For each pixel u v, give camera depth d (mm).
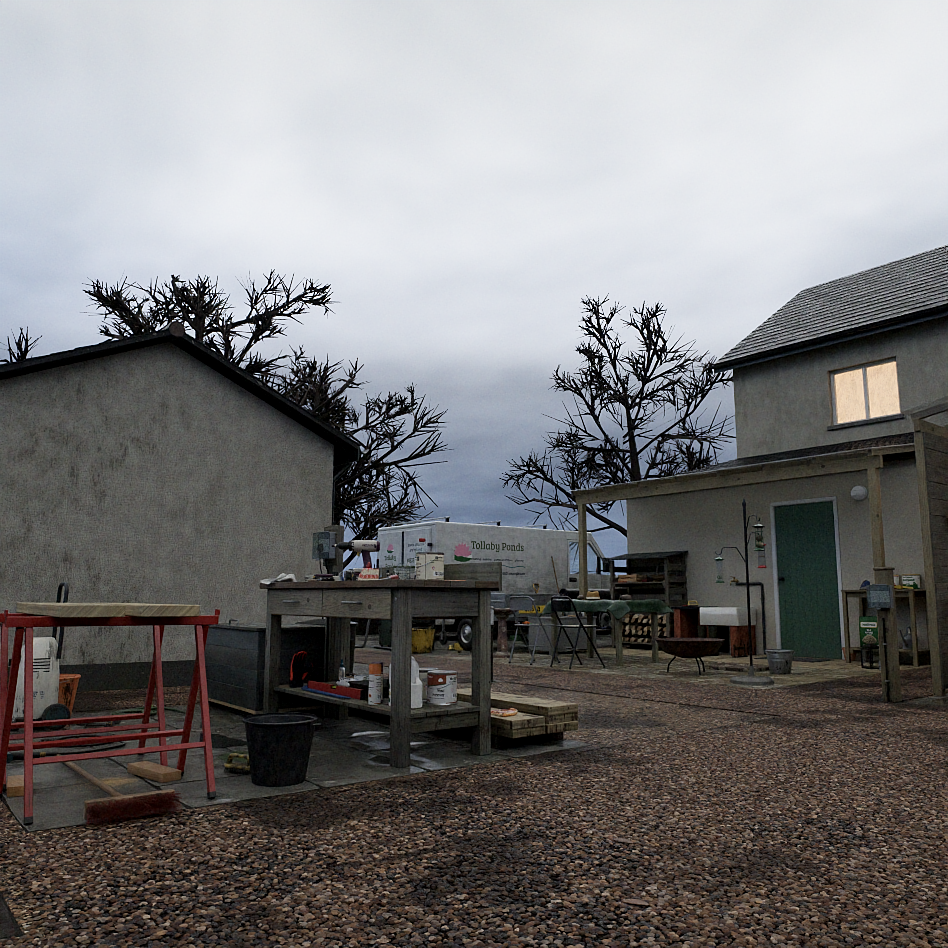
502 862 2333
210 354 7239
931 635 6262
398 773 3527
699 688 6804
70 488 6540
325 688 4488
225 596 7248
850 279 16849
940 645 6202
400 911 1961
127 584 6732
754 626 10797
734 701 5936
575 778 3427
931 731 4544
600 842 2530
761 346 15085
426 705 3990
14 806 2891
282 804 2972
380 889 2108
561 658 10165
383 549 15255
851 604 9826
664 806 2956
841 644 9879
